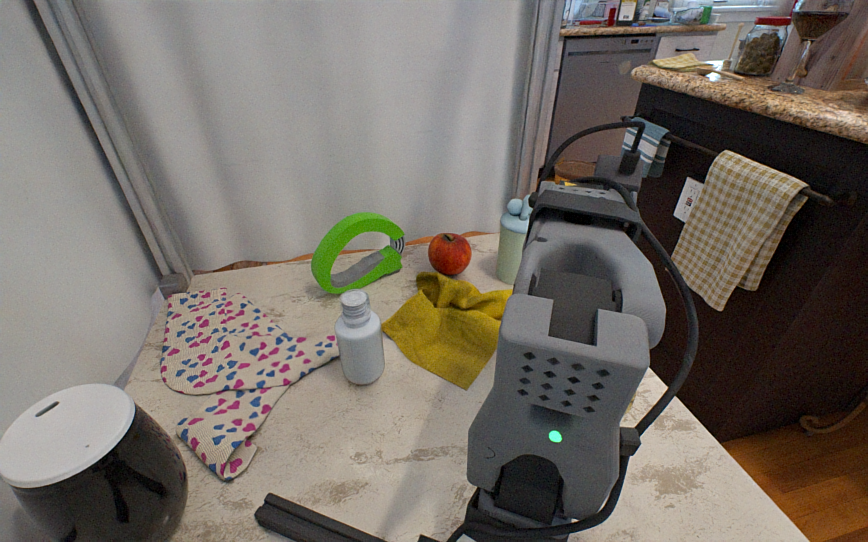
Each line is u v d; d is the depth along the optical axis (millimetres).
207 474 382
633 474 378
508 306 153
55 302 397
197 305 582
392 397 452
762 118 898
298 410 439
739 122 950
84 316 432
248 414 431
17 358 345
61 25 431
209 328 538
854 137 720
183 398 454
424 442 407
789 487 1086
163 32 492
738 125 953
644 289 166
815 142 807
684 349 1218
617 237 214
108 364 464
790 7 3190
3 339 335
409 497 363
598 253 201
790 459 1151
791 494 1071
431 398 450
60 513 256
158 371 486
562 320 153
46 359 376
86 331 434
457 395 454
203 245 635
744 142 952
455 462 389
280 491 368
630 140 1195
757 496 361
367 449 401
